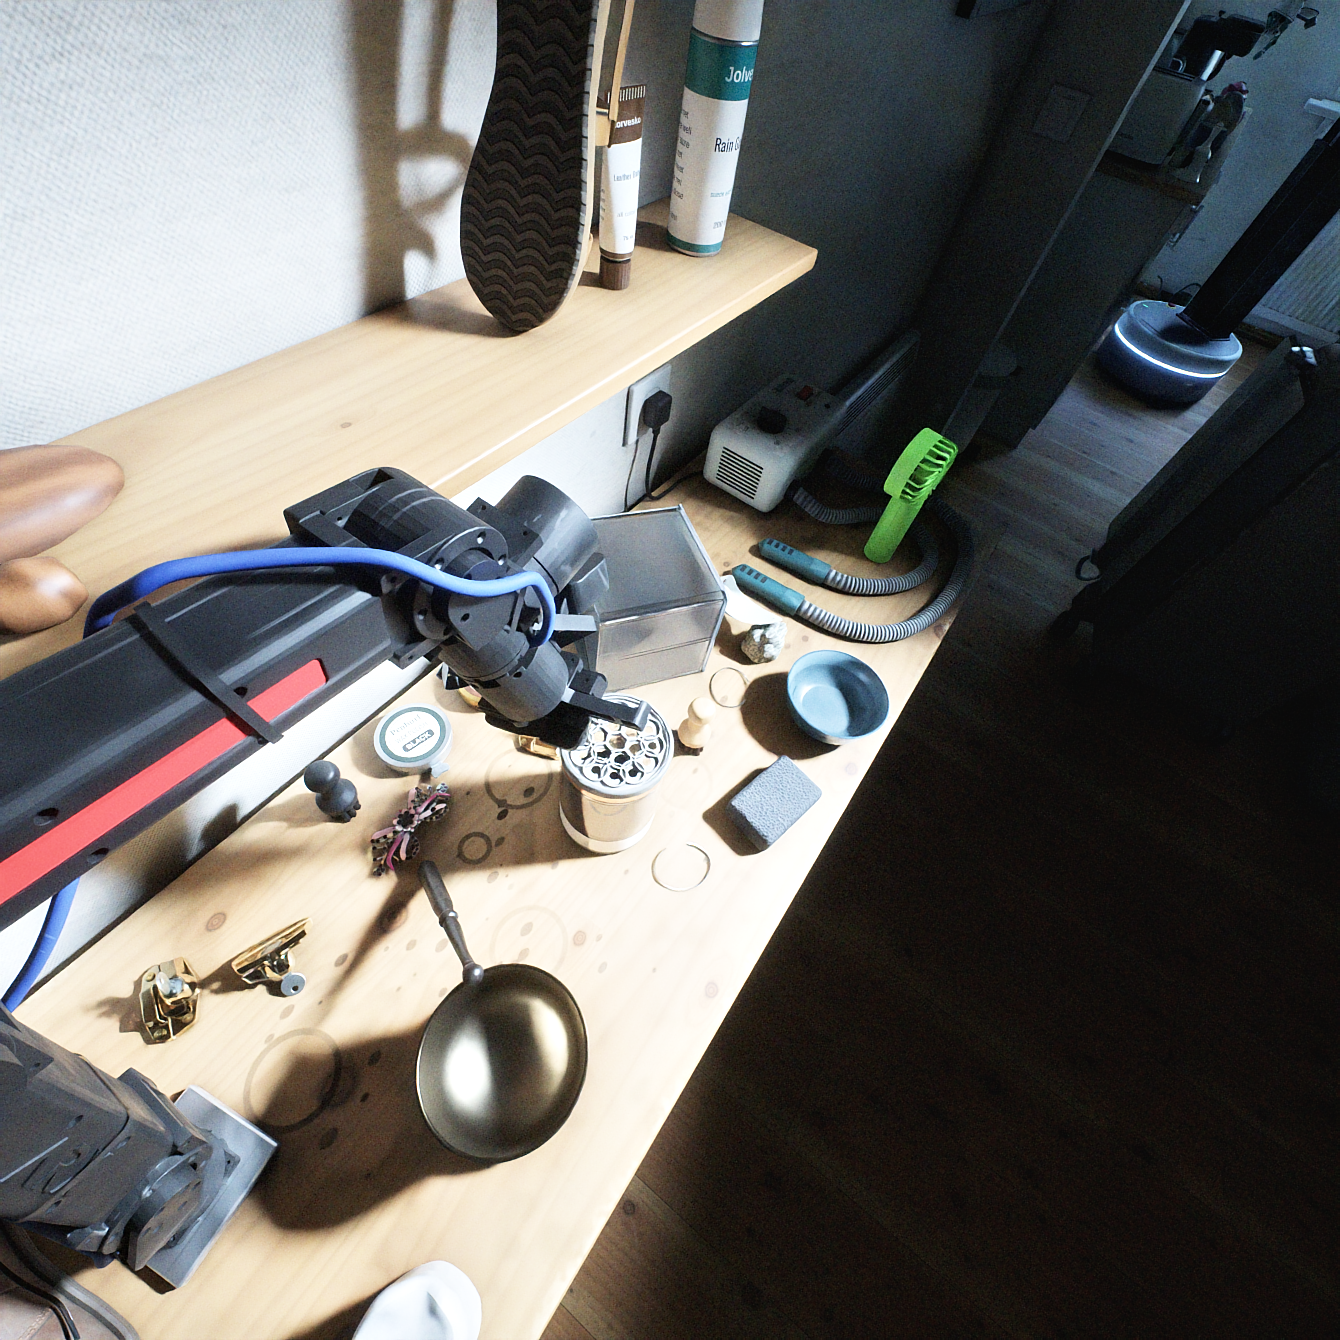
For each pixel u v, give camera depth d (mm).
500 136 384
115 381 352
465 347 443
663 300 519
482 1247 467
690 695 769
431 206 447
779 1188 1096
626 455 884
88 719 197
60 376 331
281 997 538
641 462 934
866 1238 1073
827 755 746
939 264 1736
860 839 1486
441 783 657
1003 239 1620
